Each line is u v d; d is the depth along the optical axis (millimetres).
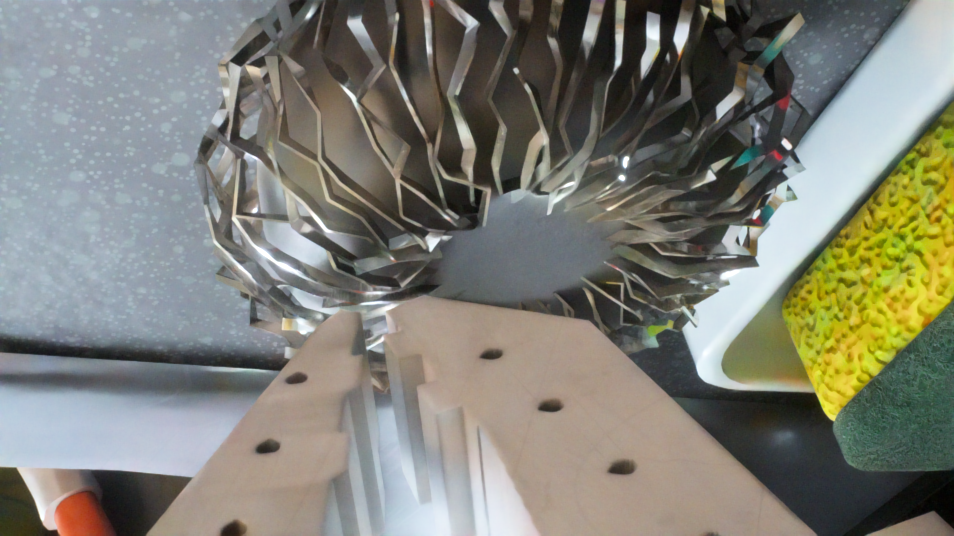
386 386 154
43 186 161
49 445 207
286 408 99
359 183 129
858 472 287
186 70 151
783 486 284
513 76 123
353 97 120
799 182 181
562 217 138
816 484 287
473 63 123
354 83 126
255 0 144
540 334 104
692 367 235
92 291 180
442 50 123
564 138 123
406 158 122
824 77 176
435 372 100
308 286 135
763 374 213
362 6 123
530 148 123
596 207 138
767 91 176
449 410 95
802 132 145
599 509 81
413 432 108
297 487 89
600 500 82
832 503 298
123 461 217
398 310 111
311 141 130
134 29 144
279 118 126
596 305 154
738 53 128
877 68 168
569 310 154
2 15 139
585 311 155
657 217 138
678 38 123
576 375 97
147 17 143
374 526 108
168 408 202
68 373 191
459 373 100
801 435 260
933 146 175
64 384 192
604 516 80
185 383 199
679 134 128
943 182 173
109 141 157
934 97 159
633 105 127
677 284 149
